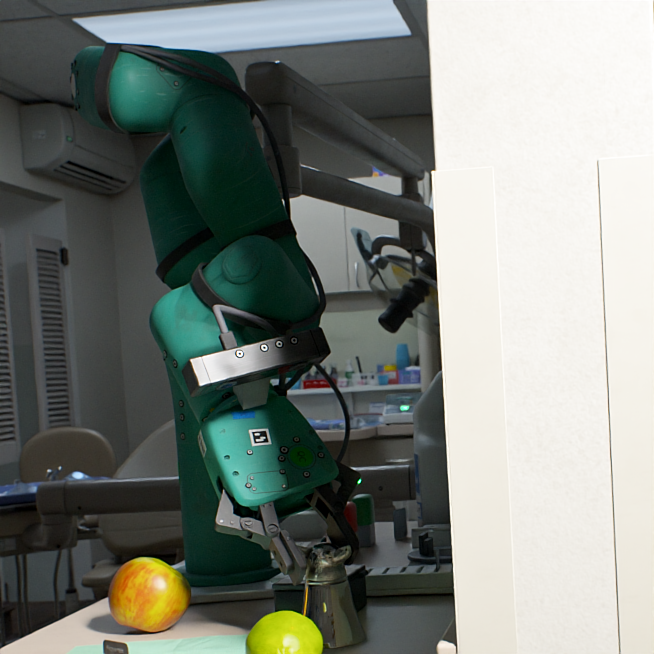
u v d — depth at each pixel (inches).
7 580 222.60
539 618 28.24
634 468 27.64
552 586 28.15
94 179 218.77
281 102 59.66
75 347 217.71
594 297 27.53
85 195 224.90
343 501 38.78
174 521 128.95
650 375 27.44
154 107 43.64
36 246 205.68
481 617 28.36
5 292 196.92
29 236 203.60
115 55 42.98
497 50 27.41
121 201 236.43
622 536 27.79
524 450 28.00
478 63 27.49
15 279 218.10
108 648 32.37
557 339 27.71
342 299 188.25
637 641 27.92
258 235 40.48
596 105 27.21
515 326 27.82
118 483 89.55
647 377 27.45
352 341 198.06
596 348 27.61
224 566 47.02
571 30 27.16
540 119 27.40
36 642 39.75
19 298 218.27
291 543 36.82
